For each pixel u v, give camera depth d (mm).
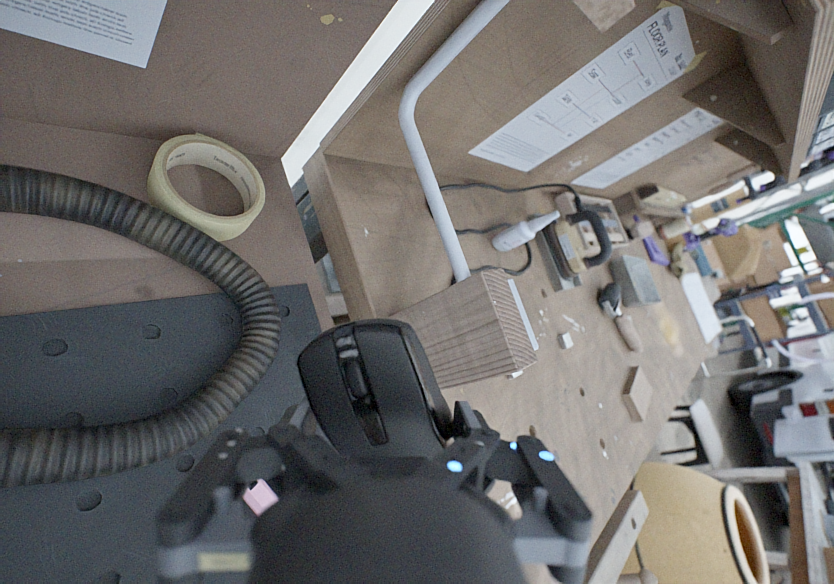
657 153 941
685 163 1128
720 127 913
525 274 734
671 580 1570
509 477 177
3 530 232
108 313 300
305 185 582
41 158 307
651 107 674
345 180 492
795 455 3451
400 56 374
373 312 455
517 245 678
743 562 1496
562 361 722
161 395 309
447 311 399
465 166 651
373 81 403
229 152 381
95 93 305
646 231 1229
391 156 540
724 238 3471
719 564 1516
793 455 3461
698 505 1627
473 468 159
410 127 404
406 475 145
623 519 689
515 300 423
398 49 375
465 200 674
